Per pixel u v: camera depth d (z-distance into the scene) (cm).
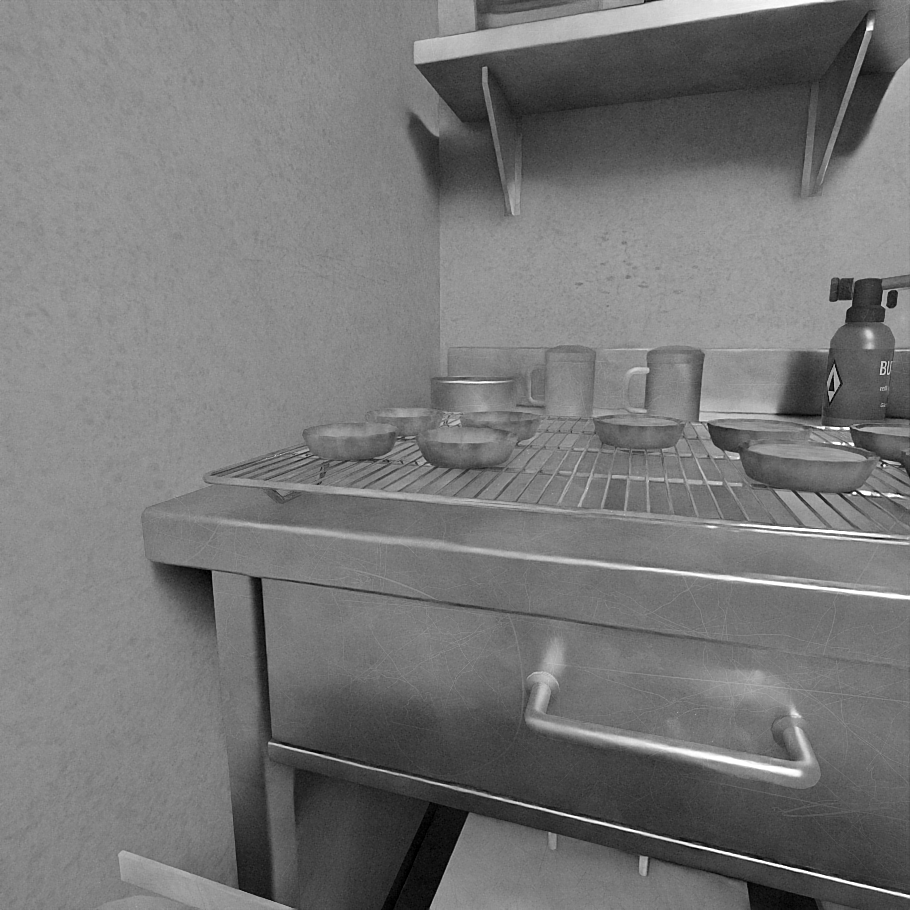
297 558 36.1
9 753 34.2
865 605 26.8
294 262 59.5
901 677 29.8
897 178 79.8
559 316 97.0
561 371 80.3
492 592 32.4
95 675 39.6
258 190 53.4
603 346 95.7
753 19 64.8
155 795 45.3
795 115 82.1
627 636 33.9
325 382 66.7
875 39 69.1
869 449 45.4
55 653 36.7
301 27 58.4
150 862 34.2
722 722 33.1
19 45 32.6
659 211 89.6
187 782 48.6
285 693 42.6
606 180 91.1
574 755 36.3
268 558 36.8
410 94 85.5
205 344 47.9
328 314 66.5
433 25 92.7
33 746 35.6
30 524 34.7
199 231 46.6
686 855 35.3
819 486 34.9
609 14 67.8
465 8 93.0
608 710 35.1
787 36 68.5
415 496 35.3
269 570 36.9
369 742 41.0
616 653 34.3
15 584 34.0
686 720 33.7
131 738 42.8
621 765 35.4
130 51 39.5
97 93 37.4
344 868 78.1
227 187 49.4
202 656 49.6
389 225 80.9
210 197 47.6
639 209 90.4
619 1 86.3
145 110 41.0
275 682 42.7
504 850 65.4
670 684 33.6
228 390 50.9
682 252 89.6
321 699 41.7
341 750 41.9
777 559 30.2
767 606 28.1
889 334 69.0
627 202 90.8
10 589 33.8
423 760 39.9
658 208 89.6
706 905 58.9
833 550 31.5
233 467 43.5
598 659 34.7
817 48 71.3
